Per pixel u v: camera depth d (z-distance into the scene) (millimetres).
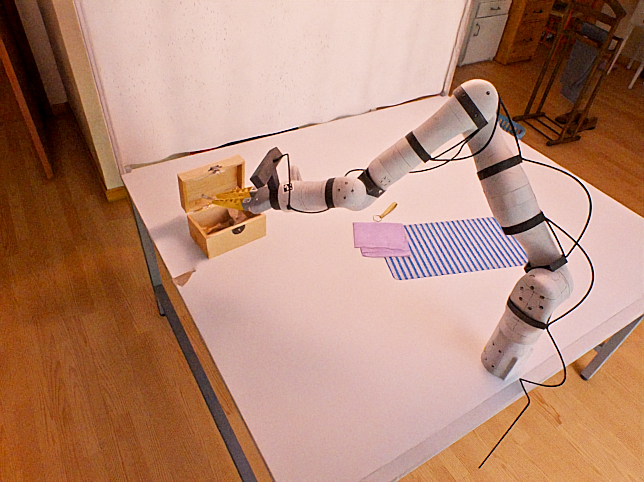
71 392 1878
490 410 1101
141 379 1943
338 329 1236
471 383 1147
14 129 3240
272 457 983
